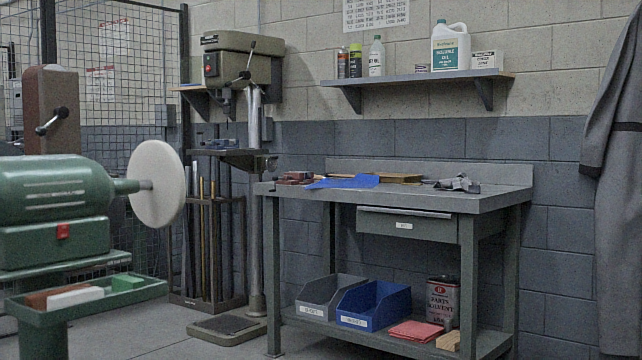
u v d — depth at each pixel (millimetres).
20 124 5372
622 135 2421
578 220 2612
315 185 2807
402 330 2708
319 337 3328
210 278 4050
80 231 1103
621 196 2430
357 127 3318
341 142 3395
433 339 2660
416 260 3140
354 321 2802
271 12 3661
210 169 3952
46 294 978
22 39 5698
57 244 1069
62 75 1534
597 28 2509
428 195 2374
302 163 3589
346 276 3259
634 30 2357
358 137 3319
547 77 2653
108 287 1120
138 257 4238
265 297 3866
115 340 3292
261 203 3513
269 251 3006
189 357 3040
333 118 3419
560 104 2626
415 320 2929
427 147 3053
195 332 3323
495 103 2812
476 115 2875
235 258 4020
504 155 2802
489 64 2675
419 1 3024
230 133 3965
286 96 3632
